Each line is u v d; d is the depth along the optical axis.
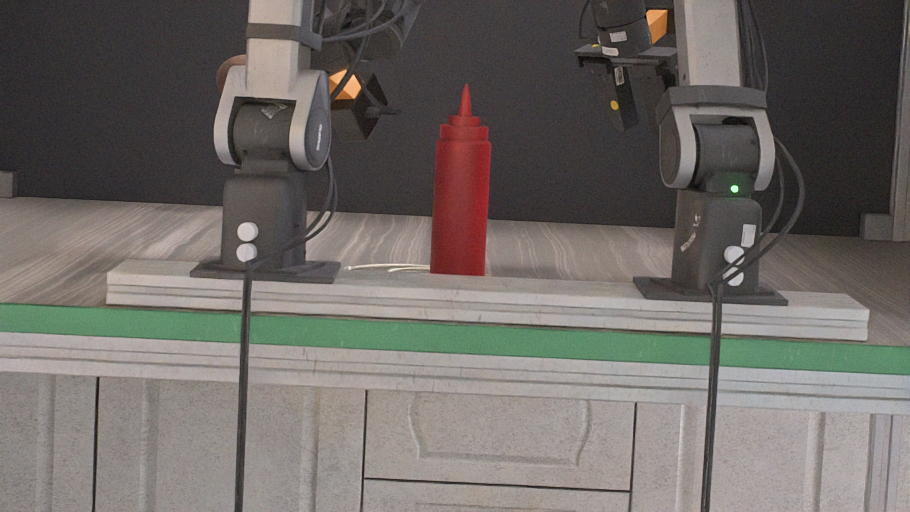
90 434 3.044
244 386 1.794
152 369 1.854
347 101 2.197
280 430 3.042
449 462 3.046
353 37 1.906
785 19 2.852
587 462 3.045
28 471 3.051
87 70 2.857
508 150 2.870
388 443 3.044
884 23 2.853
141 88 2.860
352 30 1.915
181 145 2.868
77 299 1.879
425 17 2.850
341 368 1.863
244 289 1.788
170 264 1.927
